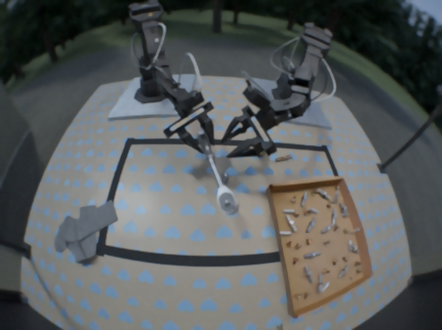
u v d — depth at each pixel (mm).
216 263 369
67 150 514
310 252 383
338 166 568
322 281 338
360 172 563
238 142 585
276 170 532
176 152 542
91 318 227
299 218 443
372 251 377
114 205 423
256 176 514
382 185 536
